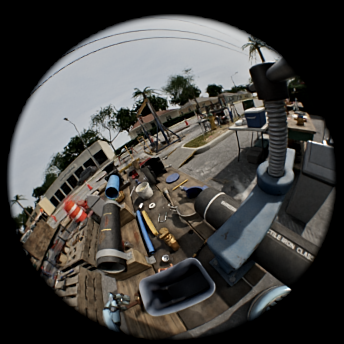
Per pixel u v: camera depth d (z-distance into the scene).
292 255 0.075
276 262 0.096
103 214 0.493
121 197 0.966
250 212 0.096
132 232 0.590
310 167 0.338
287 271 0.065
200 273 0.268
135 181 1.201
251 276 0.174
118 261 0.264
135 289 0.269
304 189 0.429
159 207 0.688
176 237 0.454
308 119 0.503
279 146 0.070
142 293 0.173
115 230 0.410
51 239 1.017
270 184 0.089
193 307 0.162
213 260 0.280
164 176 1.018
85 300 0.380
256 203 0.099
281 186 0.078
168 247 0.423
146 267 0.341
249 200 0.108
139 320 0.133
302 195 0.460
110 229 0.395
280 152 0.072
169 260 0.337
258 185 0.115
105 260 0.240
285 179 0.077
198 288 0.220
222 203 0.284
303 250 0.062
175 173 0.944
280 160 0.078
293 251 0.079
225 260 0.071
